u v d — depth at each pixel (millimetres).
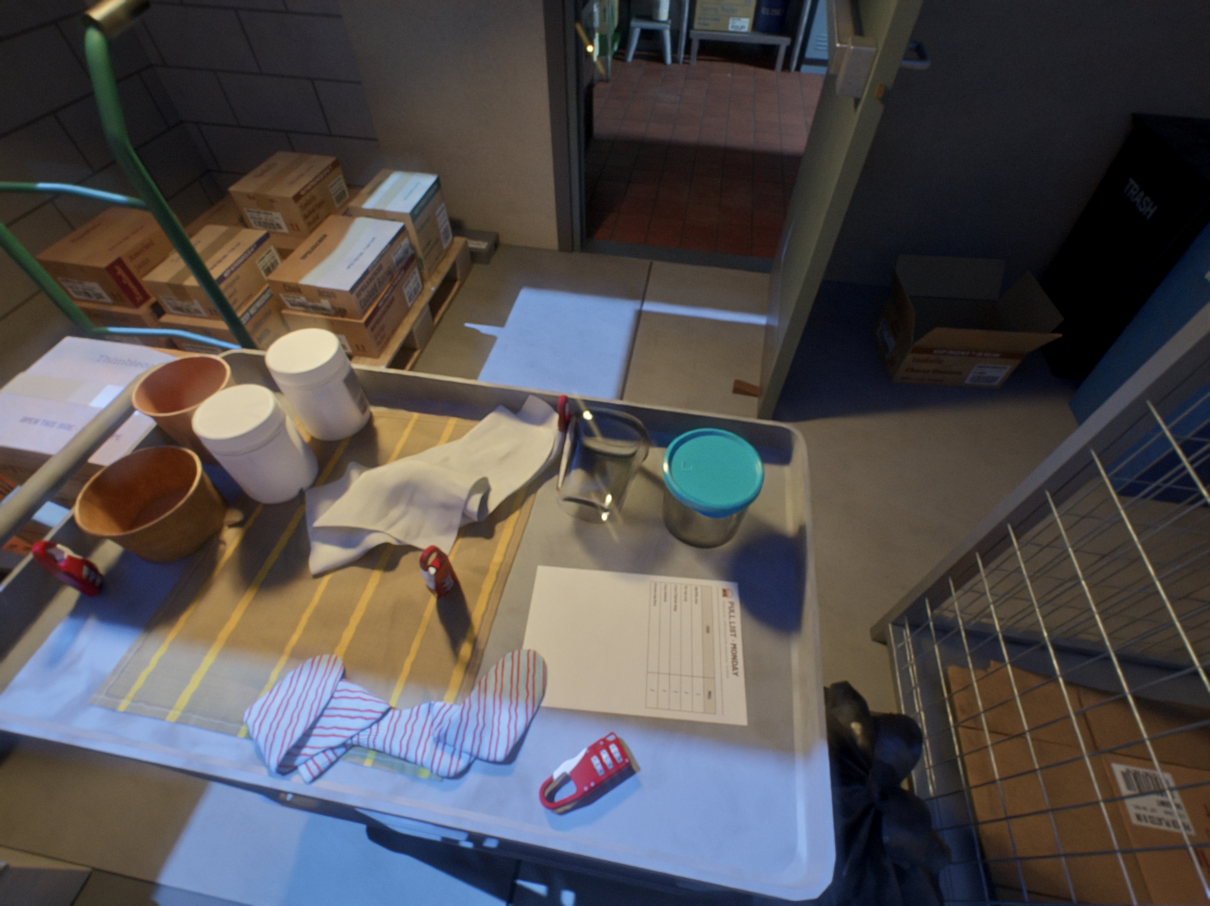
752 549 613
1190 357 635
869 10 1201
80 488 955
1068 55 1640
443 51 1915
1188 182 1496
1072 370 1934
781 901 853
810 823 446
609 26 3519
